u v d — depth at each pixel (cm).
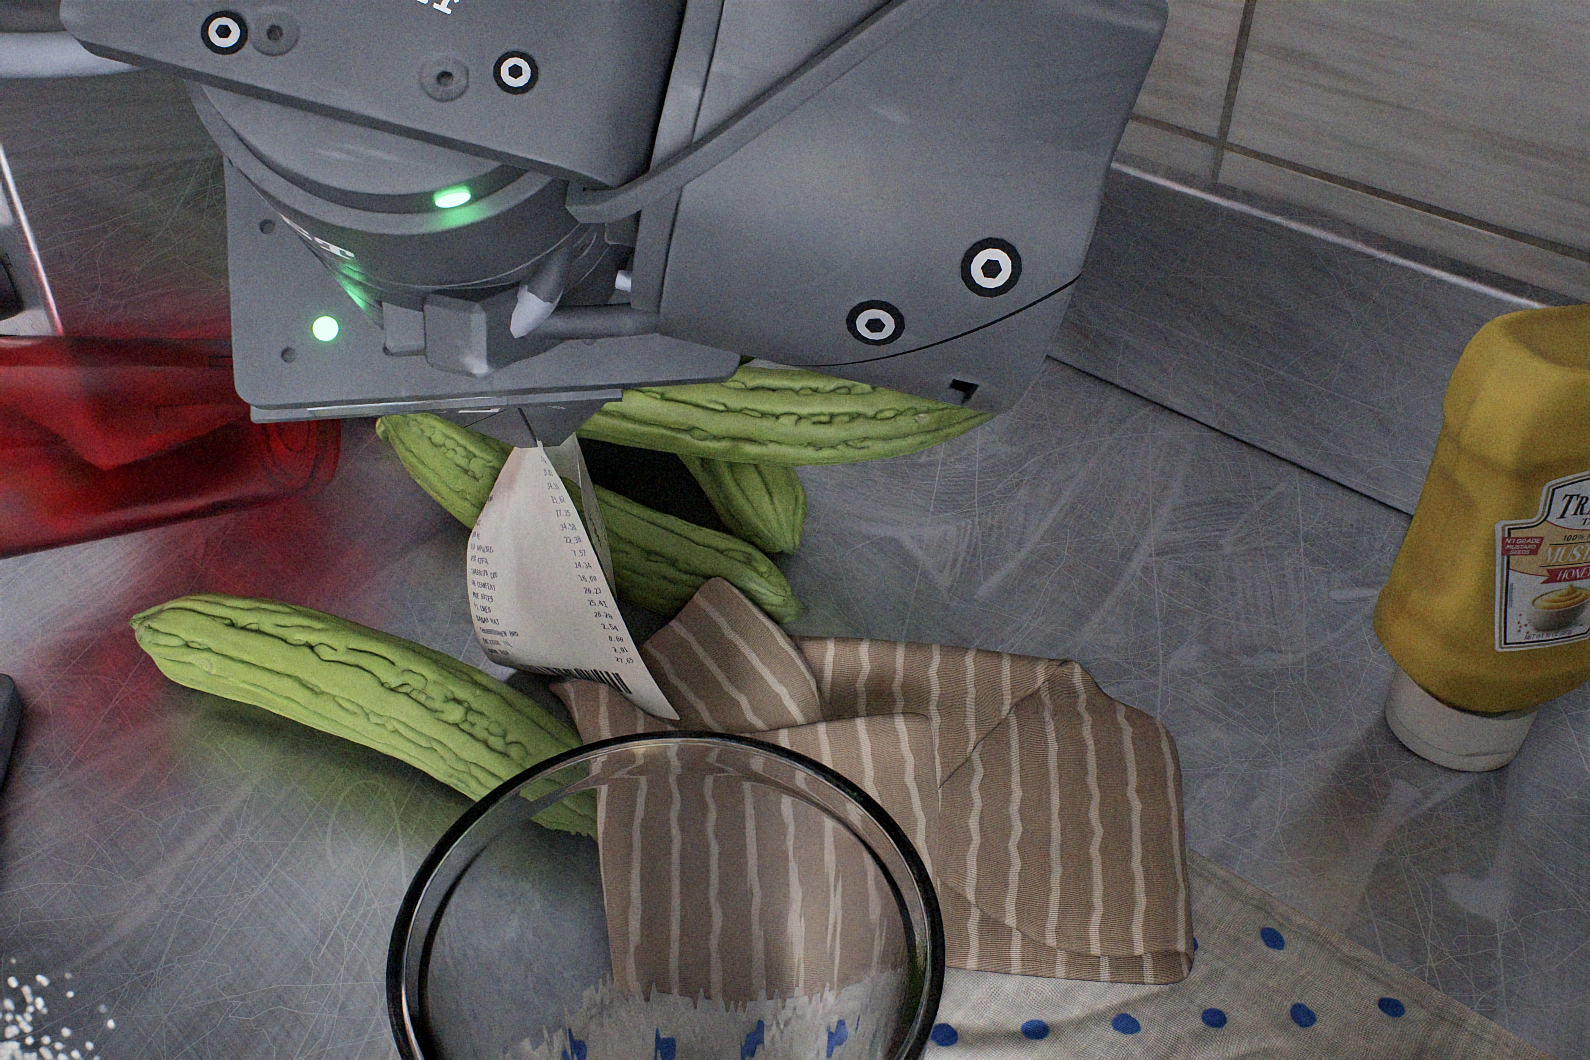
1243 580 51.0
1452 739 42.9
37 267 47.5
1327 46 50.5
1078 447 57.9
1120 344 60.5
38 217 46.7
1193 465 57.0
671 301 19.7
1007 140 18.3
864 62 17.9
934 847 39.1
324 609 48.9
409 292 22.5
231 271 27.7
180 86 48.3
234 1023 35.8
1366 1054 35.4
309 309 27.8
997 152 18.3
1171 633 48.6
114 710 44.8
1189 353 58.2
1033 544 52.5
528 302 22.4
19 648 47.1
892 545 52.4
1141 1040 35.7
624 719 40.4
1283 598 50.2
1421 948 38.2
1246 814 42.0
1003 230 18.5
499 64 18.2
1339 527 53.7
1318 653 47.8
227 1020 35.9
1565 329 36.7
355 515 53.4
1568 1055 35.6
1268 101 53.0
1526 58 46.0
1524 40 45.8
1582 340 36.2
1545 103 46.2
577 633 41.6
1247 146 54.4
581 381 28.2
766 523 50.2
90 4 17.8
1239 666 47.2
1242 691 46.3
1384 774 43.4
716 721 43.1
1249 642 48.2
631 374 28.3
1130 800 40.7
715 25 18.1
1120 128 18.2
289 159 18.4
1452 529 39.1
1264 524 53.8
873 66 17.9
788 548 50.1
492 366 22.2
